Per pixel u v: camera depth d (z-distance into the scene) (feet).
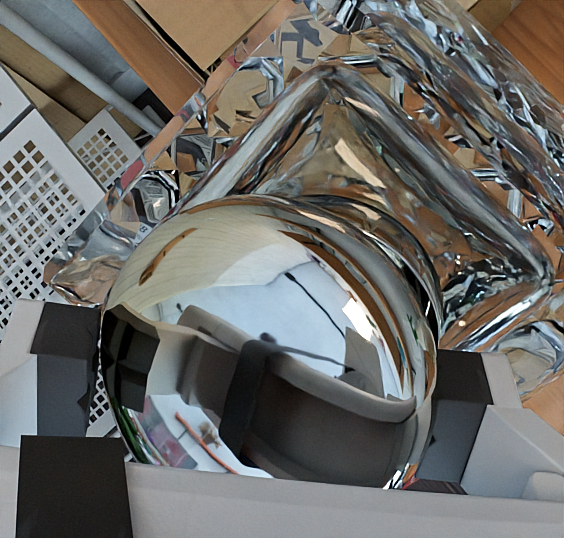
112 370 0.572
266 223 0.517
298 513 0.420
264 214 0.520
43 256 2.581
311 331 0.504
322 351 0.503
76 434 0.561
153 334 0.545
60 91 4.327
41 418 0.554
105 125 4.122
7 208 4.163
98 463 0.422
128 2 1.445
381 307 0.502
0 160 2.627
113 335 0.567
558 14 1.895
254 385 0.519
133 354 0.556
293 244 0.509
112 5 2.049
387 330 0.501
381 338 0.500
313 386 0.508
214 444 0.539
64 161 2.595
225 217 0.527
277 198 0.537
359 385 0.502
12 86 2.641
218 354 0.525
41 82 4.169
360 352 0.500
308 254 0.507
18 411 0.532
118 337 0.563
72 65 3.651
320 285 0.503
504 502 0.446
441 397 0.551
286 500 0.426
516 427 0.534
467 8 1.673
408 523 0.424
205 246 0.526
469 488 0.574
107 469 0.418
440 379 0.565
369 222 0.606
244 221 0.521
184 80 2.007
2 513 0.394
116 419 0.585
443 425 0.559
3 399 0.515
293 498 0.429
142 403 0.560
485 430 0.554
